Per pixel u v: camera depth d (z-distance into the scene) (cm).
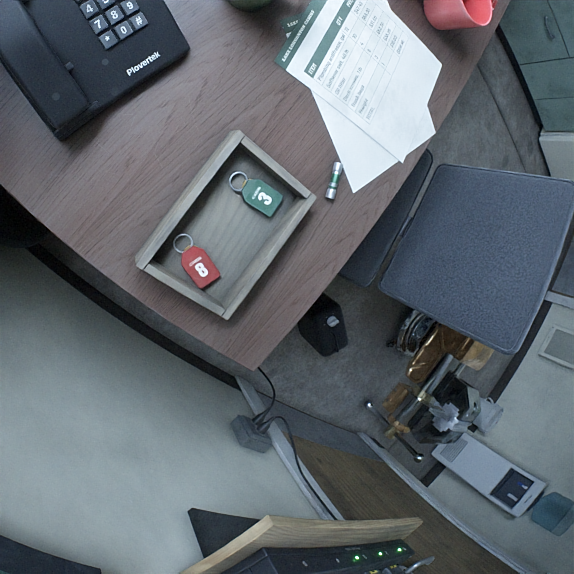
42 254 91.6
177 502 41.5
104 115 37.0
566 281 235.5
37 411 40.1
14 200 92.0
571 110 169.8
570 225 256.7
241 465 66.5
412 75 54.9
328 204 49.4
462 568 44.6
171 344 110.9
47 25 29.6
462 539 67.0
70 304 81.6
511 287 59.1
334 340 113.3
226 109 42.8
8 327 52.6
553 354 196.3
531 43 162.5
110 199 37.8
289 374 135.1
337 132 49.3
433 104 57.5
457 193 84.2
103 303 98.5
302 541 29.7
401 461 179.0
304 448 98.7
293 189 44.1
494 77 183.2
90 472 36.0
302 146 47.2
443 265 75.9
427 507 92.0
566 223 57.0
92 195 36.9
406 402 132.3
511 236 65.6
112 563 20.8
